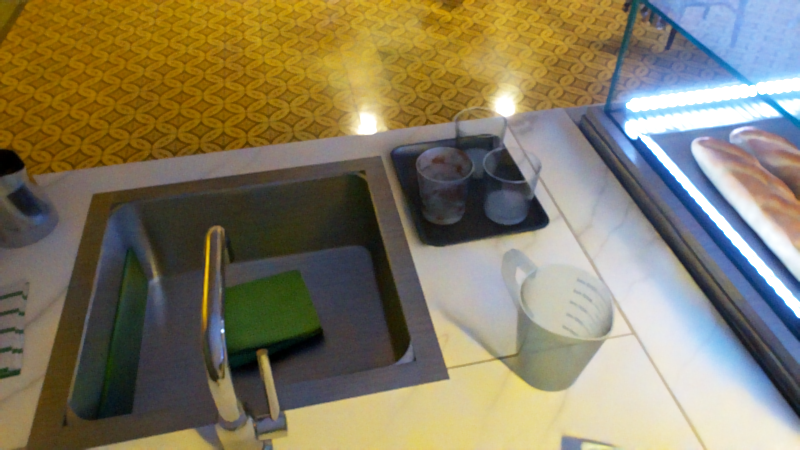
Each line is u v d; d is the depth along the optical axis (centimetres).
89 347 72.6
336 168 94.9
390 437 61.8
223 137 262.1
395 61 311.5
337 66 308.1
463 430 62.3
